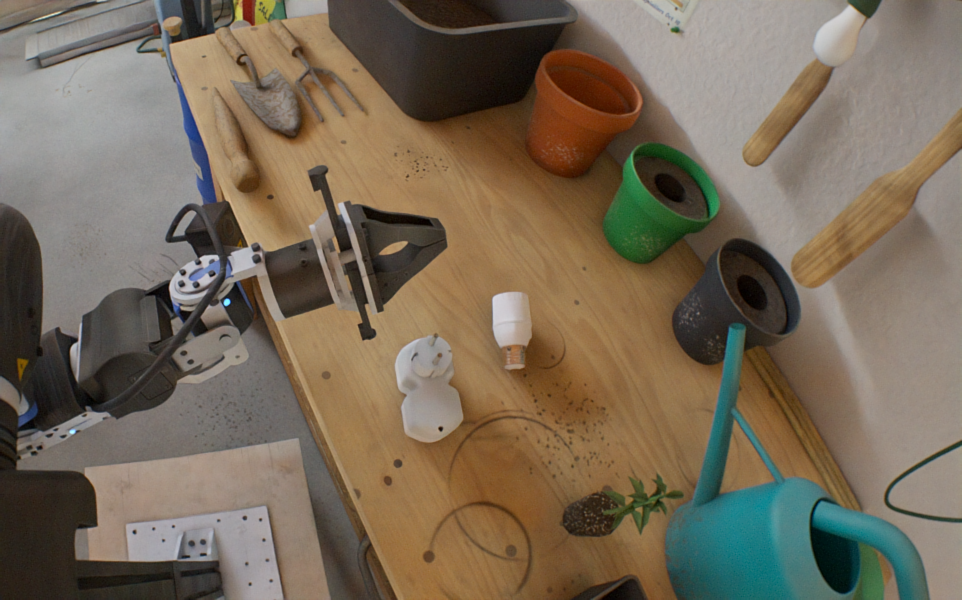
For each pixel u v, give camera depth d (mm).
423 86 636
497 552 391
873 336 357
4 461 175
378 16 644
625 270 566
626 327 521
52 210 1736
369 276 378
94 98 2112
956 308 259
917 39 240
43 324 1474
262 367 1431
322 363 492
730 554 297
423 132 687
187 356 364
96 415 378
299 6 1731
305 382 482
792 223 437
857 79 313
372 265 376
